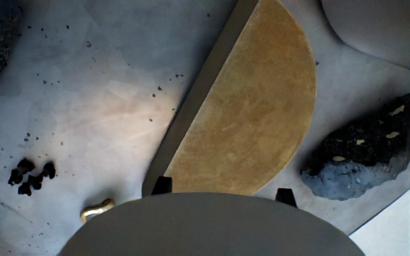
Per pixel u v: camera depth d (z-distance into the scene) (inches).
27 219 7.70
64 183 7.50
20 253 8.09
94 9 6.14
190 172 6.67
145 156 7.63
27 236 7.91
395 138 7.24
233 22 6.24
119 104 7.02
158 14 6.44
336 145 8.02
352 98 8.14
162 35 6.62
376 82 8.11
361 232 64.56
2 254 8.00
